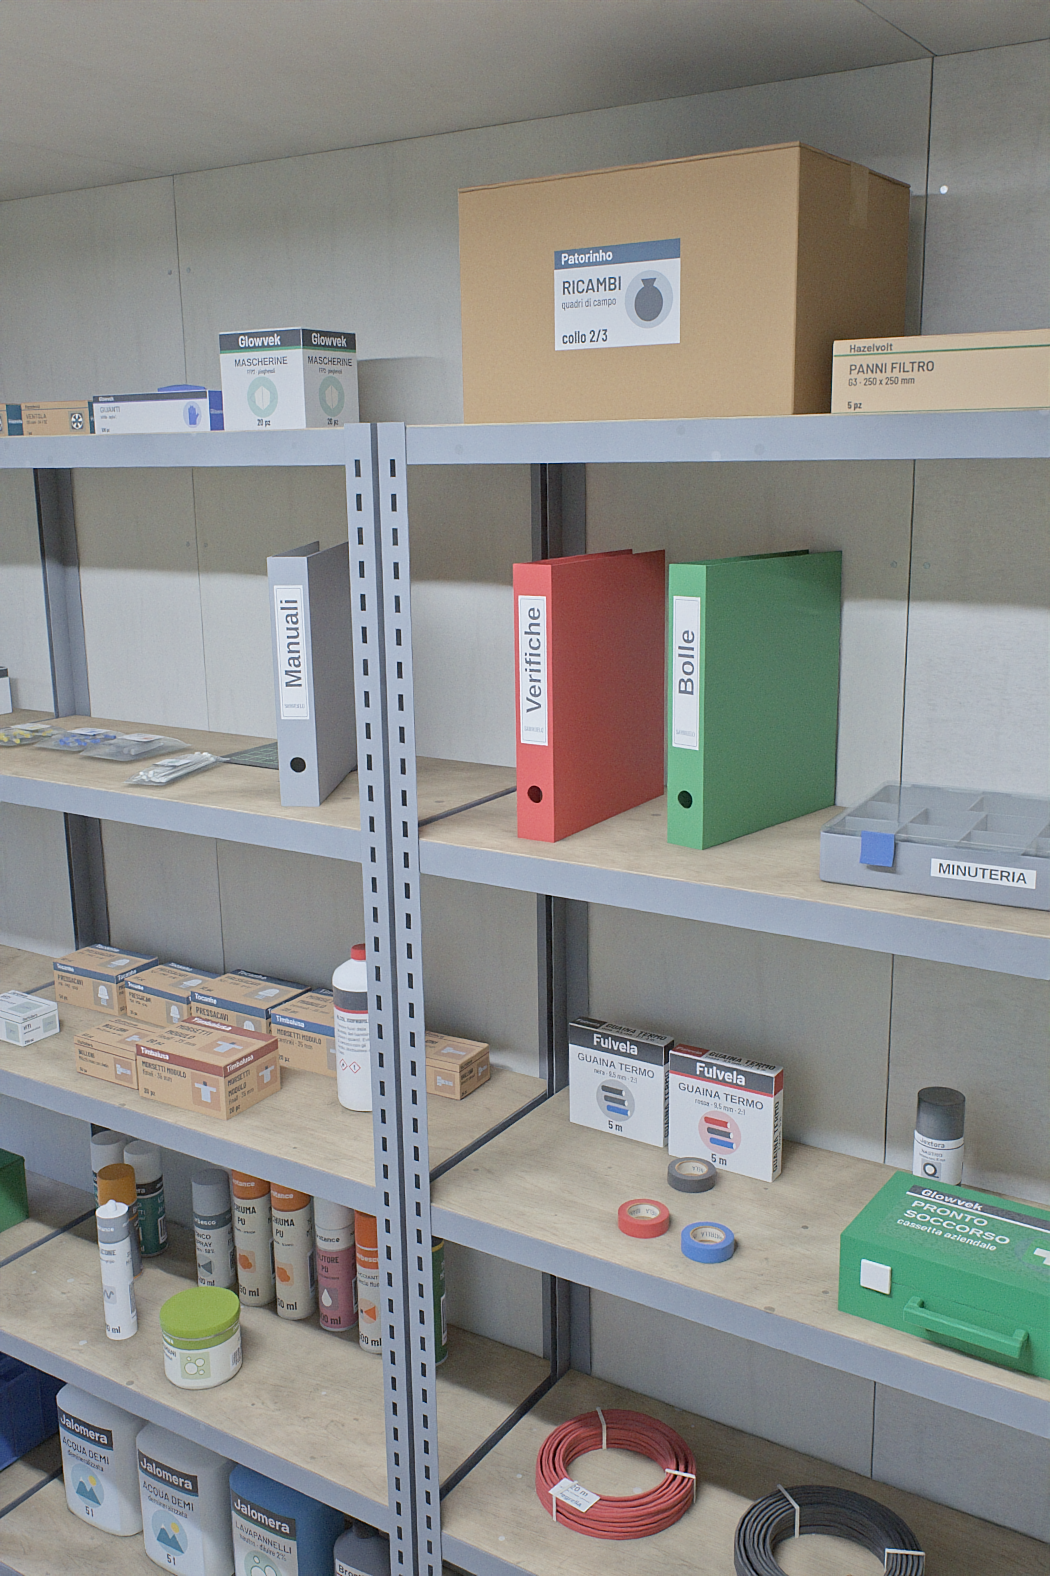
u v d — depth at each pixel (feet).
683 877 5.115
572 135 6.182
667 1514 6.348
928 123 5.415
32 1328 7.906
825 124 5.614
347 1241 7.749
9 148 6.697
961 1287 4.956
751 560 5.428
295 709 6.129
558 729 5.528
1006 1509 6.358
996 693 5.690
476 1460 6.896
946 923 4.606
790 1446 6.896
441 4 4.636
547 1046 7.030
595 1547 6.268
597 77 5.575
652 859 5.345
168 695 8.135
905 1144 6.274
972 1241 5.117
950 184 5.415
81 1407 8.491
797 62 5.405
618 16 4.794
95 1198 8.696
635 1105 6.524
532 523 6.636
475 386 5.360
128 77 5.472
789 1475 6.687
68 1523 8.657
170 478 7.805
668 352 4.902
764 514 6.055
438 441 5.271
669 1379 7.201
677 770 5.471
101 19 4.743
